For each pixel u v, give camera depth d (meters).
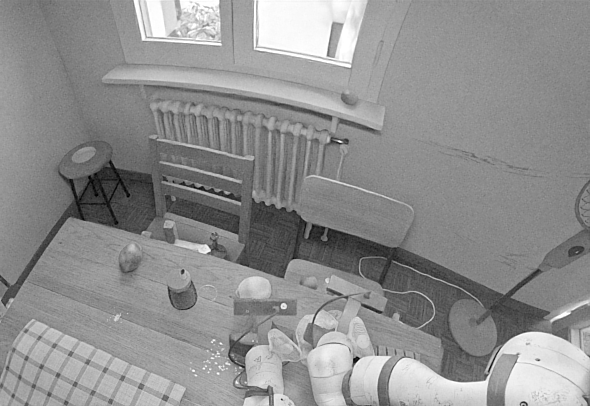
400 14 0.961
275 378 0.720
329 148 1.569
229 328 1.051
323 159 1.589
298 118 1.487
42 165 1.842
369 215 1.181
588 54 0.927
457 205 1.459
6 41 1.306
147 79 1.402
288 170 1.816
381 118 1.192
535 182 1.196
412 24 0.968
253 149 1.781
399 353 0.971
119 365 1.016
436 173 1.378
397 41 1.013
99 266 1.170
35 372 1.012
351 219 1.226
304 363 0.986
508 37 0.931
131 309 1.098
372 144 1.428
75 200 2.064
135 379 0.992
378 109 1.219
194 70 1.405
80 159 1.848
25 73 1.436
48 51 1.494
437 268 1.879
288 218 2.125
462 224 1.534
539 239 1.377
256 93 1.293
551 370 0.278
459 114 1.115
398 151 1.388
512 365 0.298
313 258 2.004
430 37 0.976
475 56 0.976
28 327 1.072
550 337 0.304
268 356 0.764
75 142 2.007
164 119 1.652
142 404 0.959
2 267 1.873
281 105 1.458
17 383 1.018
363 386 0.492
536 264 1.487
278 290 1.086
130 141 2.046
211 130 1.623
